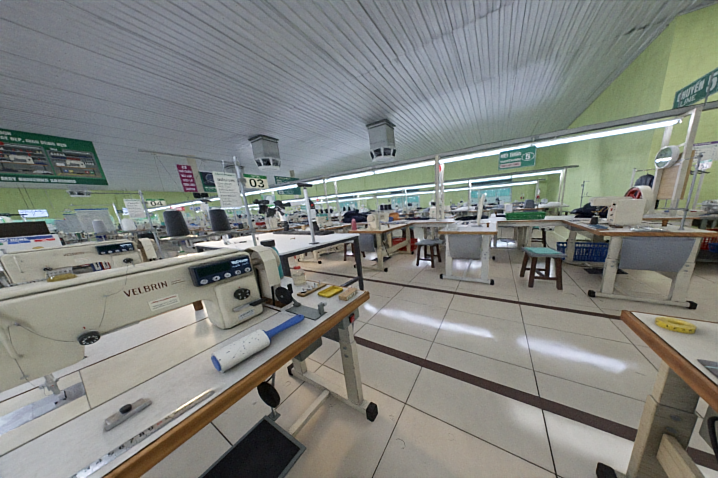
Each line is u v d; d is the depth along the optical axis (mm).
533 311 1633
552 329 1399
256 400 1010
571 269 2492
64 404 371
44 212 13495
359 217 4572
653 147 3893
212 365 444
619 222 1887
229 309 574
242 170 12018
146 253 1308
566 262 2664
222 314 567
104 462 275
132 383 409
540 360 1141
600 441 752
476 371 1096
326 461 746
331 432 842
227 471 678
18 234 3514
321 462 744
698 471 451
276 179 11641
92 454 286
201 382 400
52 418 345
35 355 337
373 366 1177
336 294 773
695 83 2139
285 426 878
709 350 396
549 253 1970
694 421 494
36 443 306
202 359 465
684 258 1429
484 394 963
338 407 947
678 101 2334
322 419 897
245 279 608
